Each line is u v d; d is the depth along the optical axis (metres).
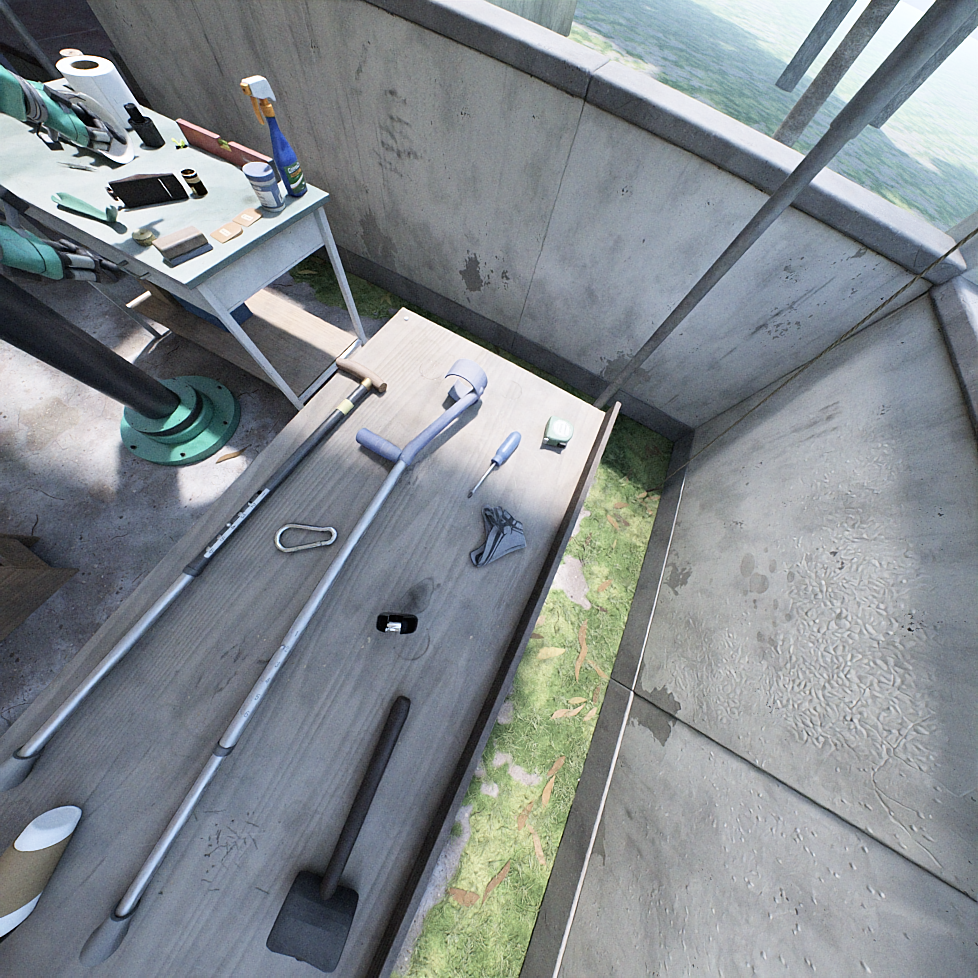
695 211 0.859
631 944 0.655
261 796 0.358
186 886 0.319
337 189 1.332
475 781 1.020
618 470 1.584
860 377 0.835
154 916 0.307
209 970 0.300
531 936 0.897
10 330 0.707
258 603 0.432
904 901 0.388
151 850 0.324
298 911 0.296
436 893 0.899
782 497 0.892
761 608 0.787
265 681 0.372
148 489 1.169
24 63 1.505
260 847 0.341
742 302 0.995
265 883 0.331
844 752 0.512
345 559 0.439
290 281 1.675
